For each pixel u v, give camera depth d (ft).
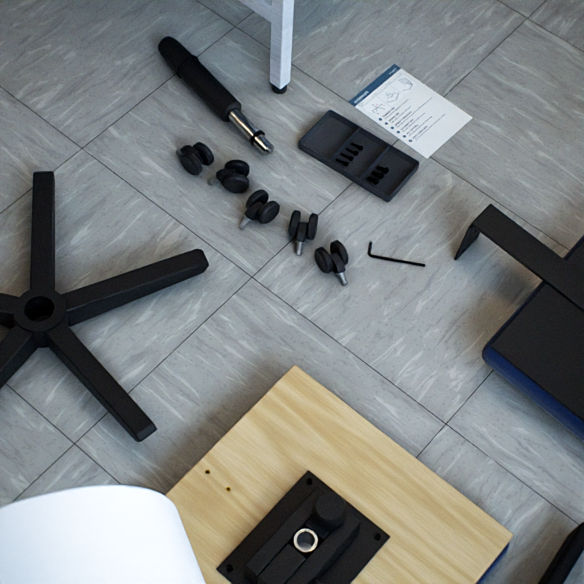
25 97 7.971
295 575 5.859
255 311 7.138
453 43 8.385
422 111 8.033
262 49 8.286
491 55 8.337
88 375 6.633
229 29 8.377
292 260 7.346
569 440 6.753
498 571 6.323
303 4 8.536
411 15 8.518
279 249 7.386
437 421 6.787
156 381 6.859
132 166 7.692
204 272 7.274
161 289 7.090
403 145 7.871
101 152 7.744
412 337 7.081
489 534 6.192
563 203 7.661
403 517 6.225
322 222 7.509
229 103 7.801
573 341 6.767
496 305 7.224
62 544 2.981
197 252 7.097
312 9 8.513
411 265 7.358
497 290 7.282
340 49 8.314
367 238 7.456
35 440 6.632
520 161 7.834
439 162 7.805
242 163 7.542
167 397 6.806
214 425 6.722
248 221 7.428
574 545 6.153
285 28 7.561
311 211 7.552
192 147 7.631
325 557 5.915
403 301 7.215
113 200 7.541
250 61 8.222
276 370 6.927
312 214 7.349
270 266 7.316
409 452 6.677
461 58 8.311
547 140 7.939
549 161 7.843
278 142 7.845
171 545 3.189
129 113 7.930
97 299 6.909
